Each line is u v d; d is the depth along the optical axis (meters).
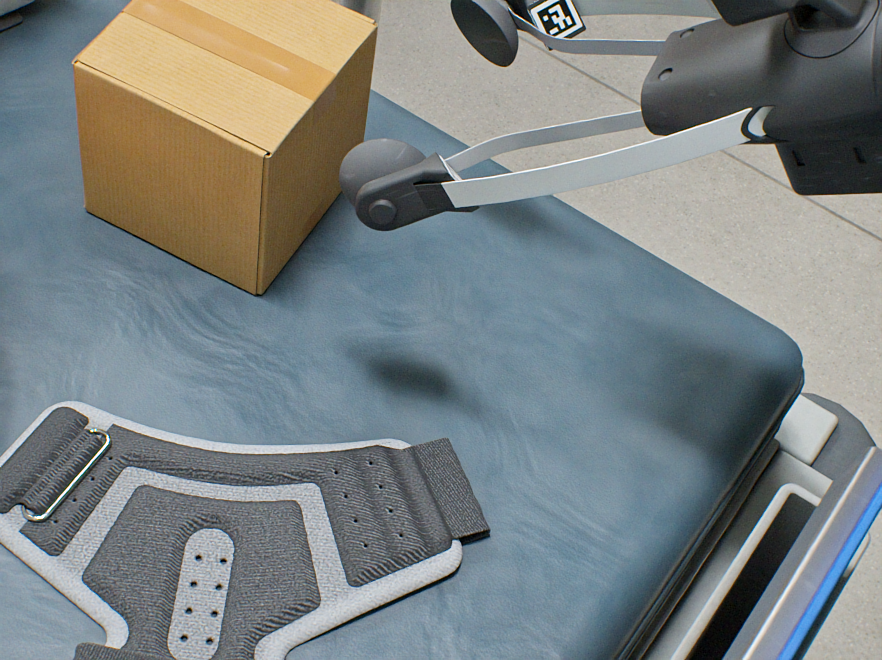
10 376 0.746
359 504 0.717
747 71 0.588
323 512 0.716
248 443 0.740
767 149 1.930
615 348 0.799
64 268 0.786
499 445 0.757
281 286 0.796
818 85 0.571
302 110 0.726
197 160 0.732
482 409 0.768
